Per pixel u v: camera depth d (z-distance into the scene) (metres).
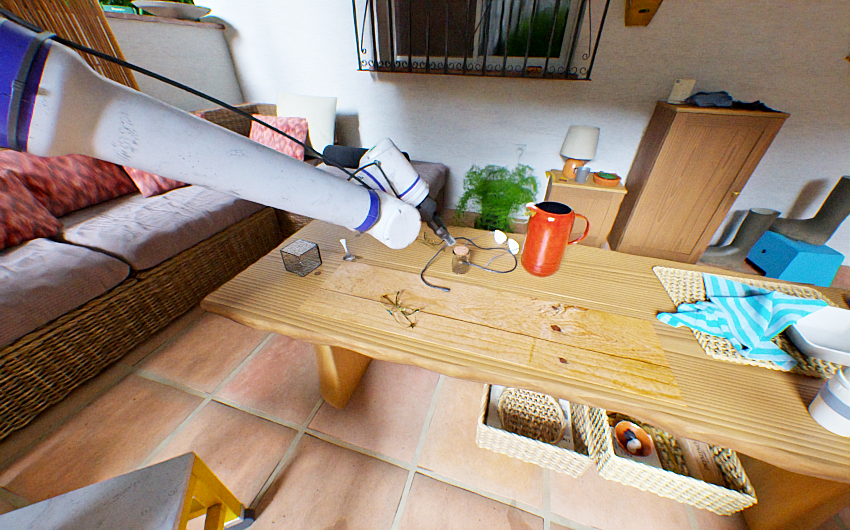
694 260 1.898
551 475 0.961
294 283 0.888
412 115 2.319
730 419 0.578
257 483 0.923
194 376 1.221
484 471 0.965
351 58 2.224
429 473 0.958
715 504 0.862
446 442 1.035
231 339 1.383
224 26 2.359
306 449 1.006
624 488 0.936
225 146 0.381
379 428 1.069
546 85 1.975
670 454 0.995
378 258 1.010
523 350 0.700
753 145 1.524
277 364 1.278
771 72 1.654
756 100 1.731
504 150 2.266
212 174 0.381
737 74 1.696
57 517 0.544
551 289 0.896
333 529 0.838
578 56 1.850
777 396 0.621
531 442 0.914
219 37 2.364
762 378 0.656
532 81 1.985
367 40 2.131
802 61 1.600
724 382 0.645
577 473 0.939
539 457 0.951
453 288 0.883
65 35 1.538
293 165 0.455
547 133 2.123
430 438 1.045
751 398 0.616
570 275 0.957
